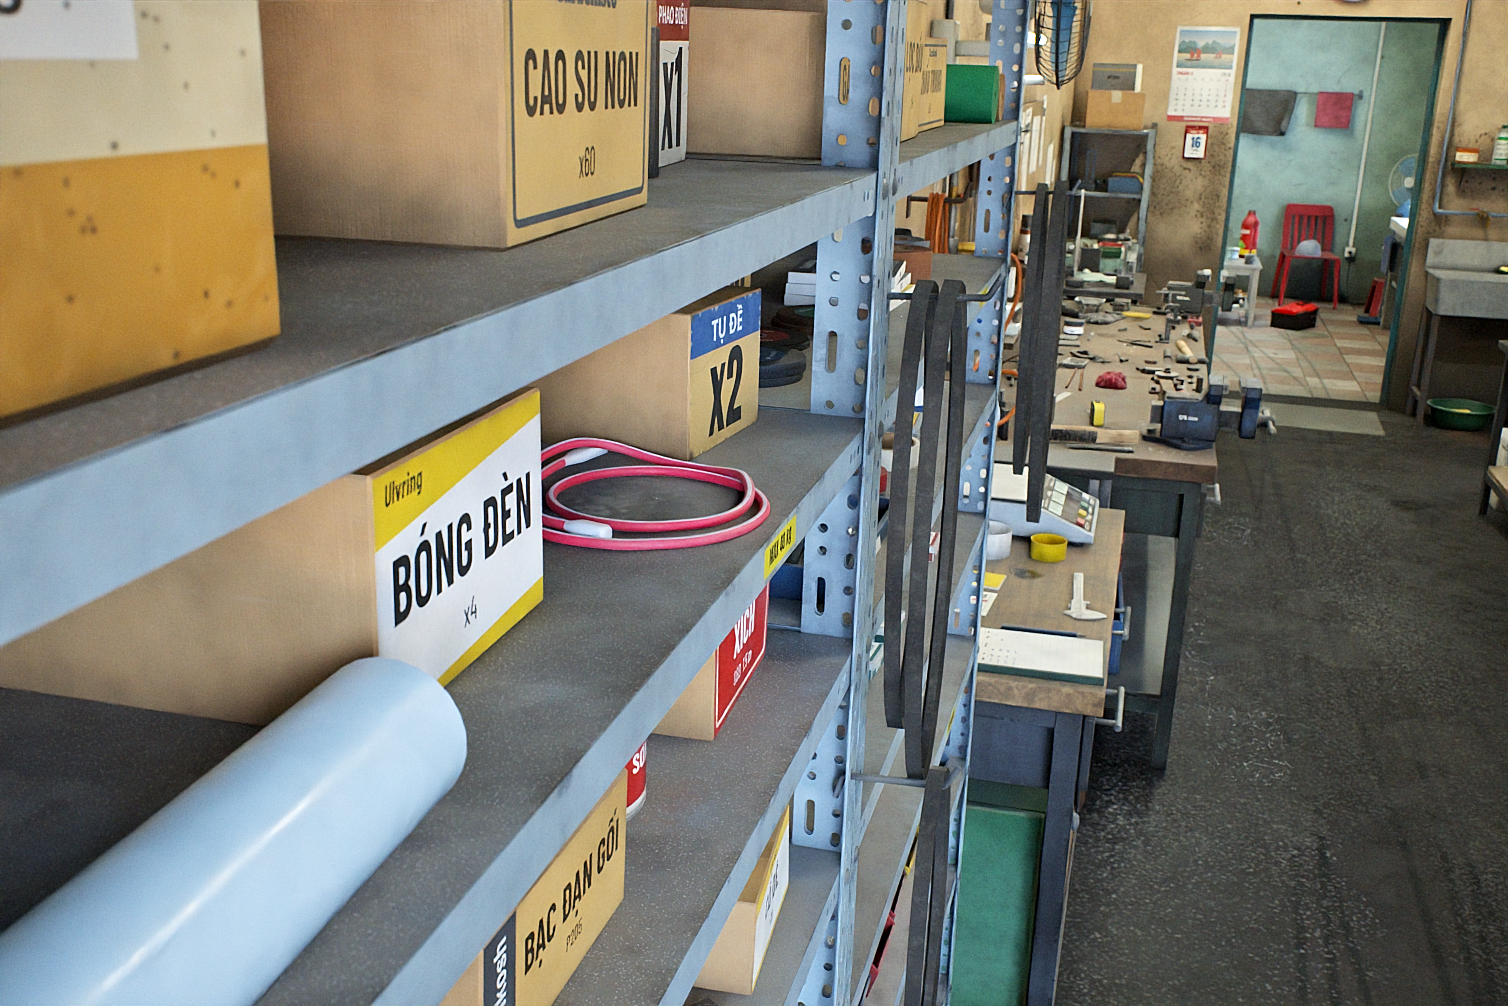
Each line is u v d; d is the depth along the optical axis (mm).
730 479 922
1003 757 2389
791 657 1127
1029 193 1987
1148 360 4890
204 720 590
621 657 663
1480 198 7809
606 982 729
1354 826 3701
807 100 1110
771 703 1046
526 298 473
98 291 316
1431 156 7815
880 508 1420
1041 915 2397
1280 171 11909
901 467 1068
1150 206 8264
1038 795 2522
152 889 375
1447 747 4149
